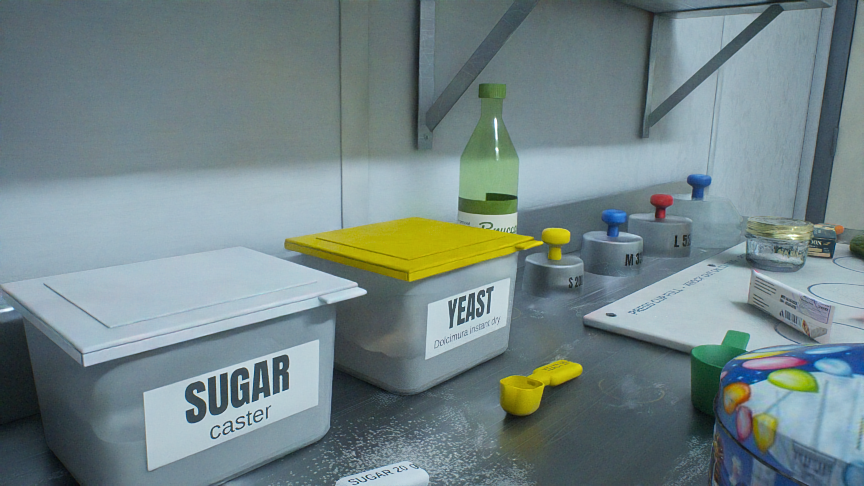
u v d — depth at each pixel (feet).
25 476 1.344
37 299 1.289
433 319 1.730
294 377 1.398
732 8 3.693
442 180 2.751
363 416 1.634
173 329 1.149
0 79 1.498
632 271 3.080
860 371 0.967
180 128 1.842
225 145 1.957
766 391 1.003
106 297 1.295
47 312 1.211
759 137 6.205
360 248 1.800
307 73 2.142
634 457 1.467
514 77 3.027
